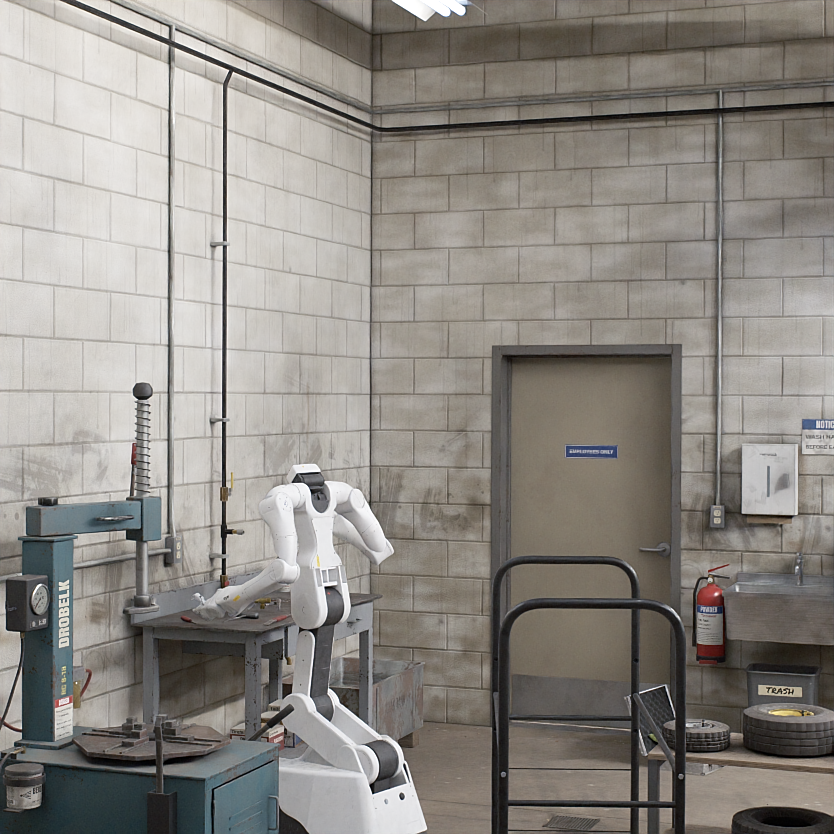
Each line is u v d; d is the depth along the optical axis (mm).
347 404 8876
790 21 8352
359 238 9021
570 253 8770
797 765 6002
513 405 9048
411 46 9088
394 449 9135
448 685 9030
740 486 8455
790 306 8360
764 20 8398
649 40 8611
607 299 8698
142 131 6810
